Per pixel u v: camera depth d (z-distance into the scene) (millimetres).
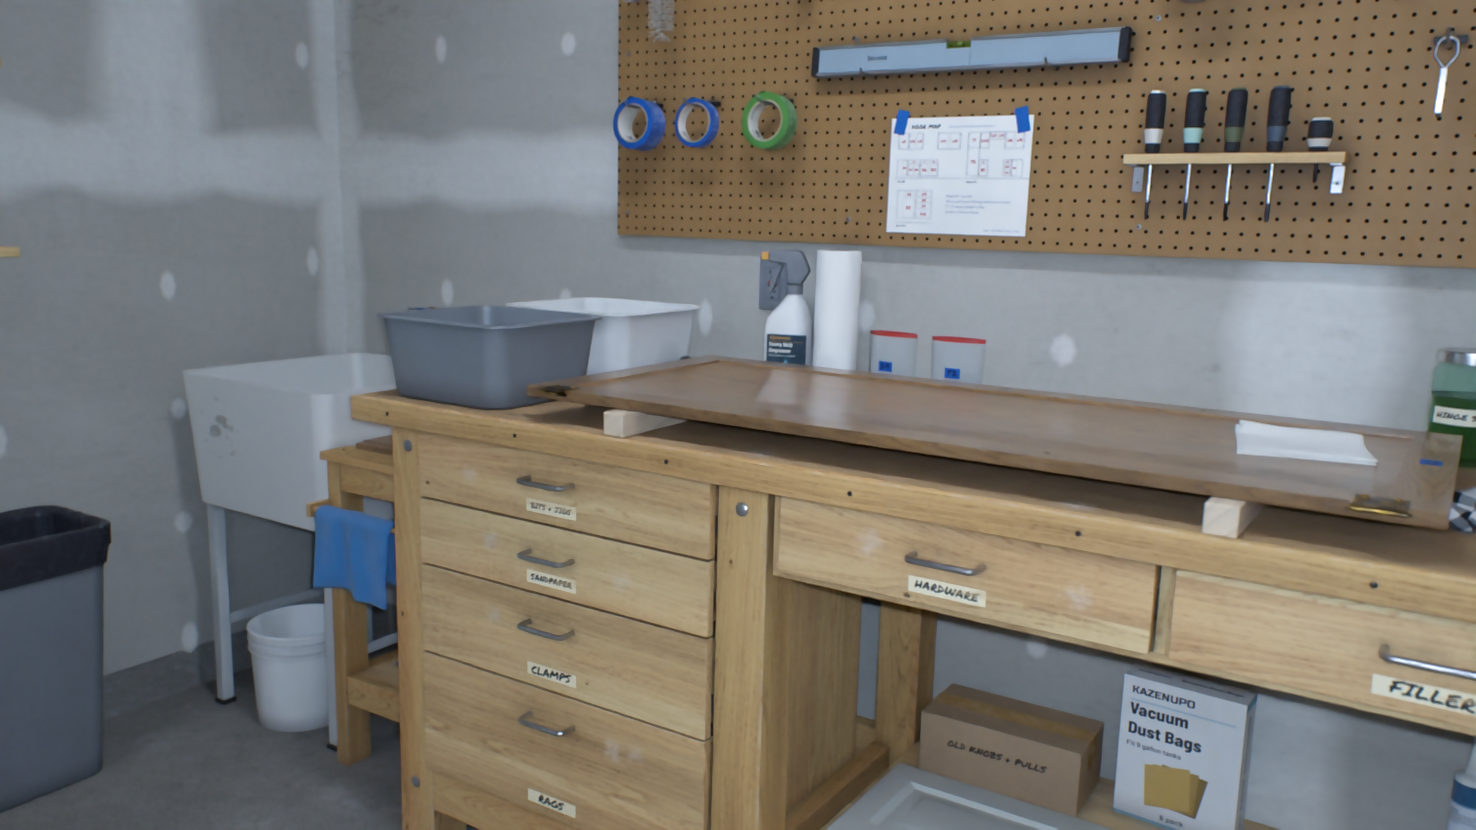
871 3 2208
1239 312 1948
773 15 2327
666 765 1844
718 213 2465
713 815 1828
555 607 1932
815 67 2257
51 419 2592
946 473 1590
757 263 2458
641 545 1821
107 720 2781
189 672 2958
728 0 2379
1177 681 1985
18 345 2516
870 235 2276
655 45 2494
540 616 1954
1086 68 2007
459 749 2116
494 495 1975
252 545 3058
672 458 1711
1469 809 1768
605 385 1956
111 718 2791
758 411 1713
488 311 2297
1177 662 1394
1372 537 1323
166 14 2701
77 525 2518
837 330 2242
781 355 2332
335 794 2456
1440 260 1763
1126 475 1385
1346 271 1854
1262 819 2044
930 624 2295
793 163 2348
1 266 2470
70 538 2372
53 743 2429
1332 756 1967
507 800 2090
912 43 2144
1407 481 1356
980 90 2114
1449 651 1220
